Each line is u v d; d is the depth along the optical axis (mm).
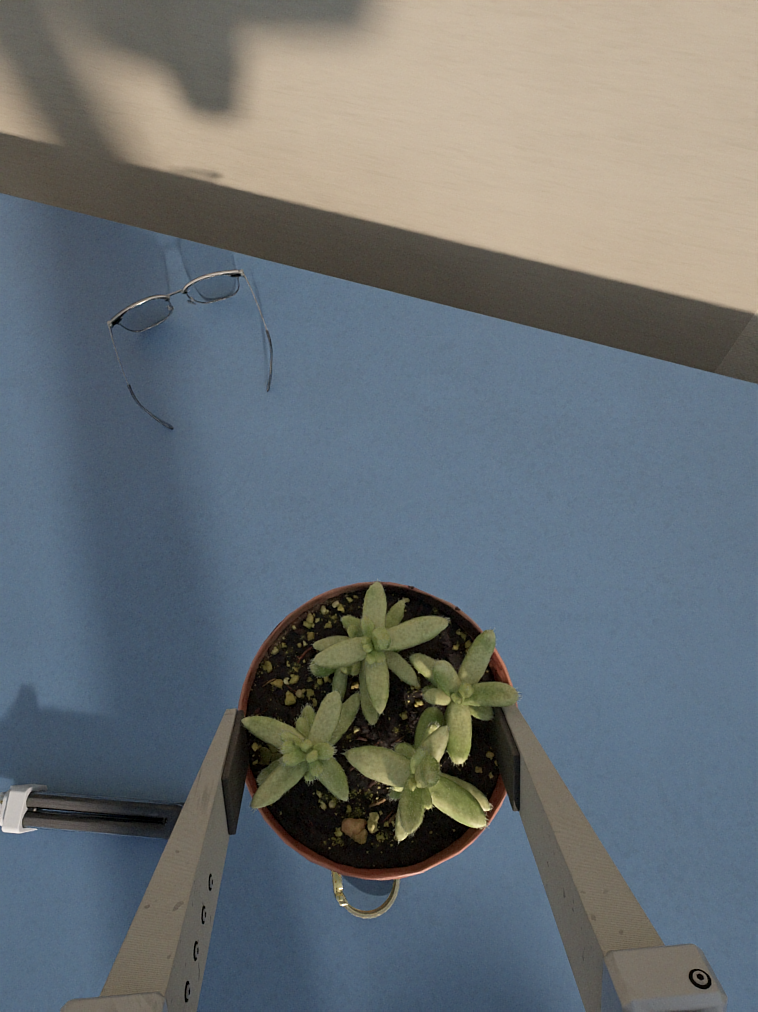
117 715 618
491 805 222
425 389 693
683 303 777
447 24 578
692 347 840
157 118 820
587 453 654
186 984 143
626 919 139
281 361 721
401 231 843
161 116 814
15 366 752
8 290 788
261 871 564
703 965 125
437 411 684
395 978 530
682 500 630
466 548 636
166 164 894
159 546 667
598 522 631
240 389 715
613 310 832
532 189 707
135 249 789
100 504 688
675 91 559
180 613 643
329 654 218
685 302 774
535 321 909
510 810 561
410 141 709
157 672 627
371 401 695
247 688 229
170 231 1041
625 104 585
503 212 751
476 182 726
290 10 621
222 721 213
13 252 805
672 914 526
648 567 613
